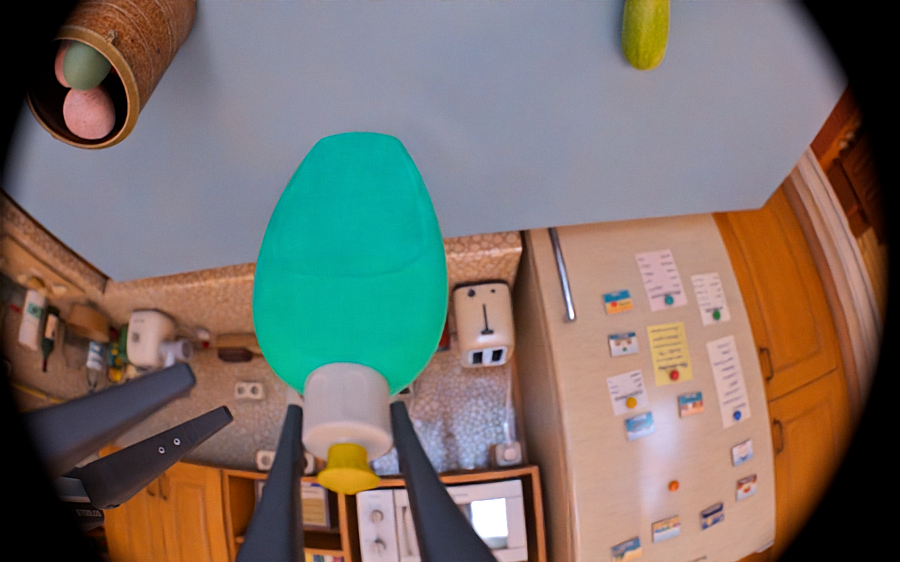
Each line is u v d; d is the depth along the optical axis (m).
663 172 0.713
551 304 0.930
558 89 0.531
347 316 0.132
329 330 0.128
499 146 0.640
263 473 1.077
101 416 0.070
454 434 1.401
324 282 0.142
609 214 0.847
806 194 0.960
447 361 1.530
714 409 0.768
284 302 0.137
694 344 0.848
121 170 0.552
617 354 0.854
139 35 0.237
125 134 0.295
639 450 0.755
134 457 0.116
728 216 1.066
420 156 0.649
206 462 1.368
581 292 0.937
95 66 0.213
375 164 0.228
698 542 0.619
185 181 0.619
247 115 0.518
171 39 0.295
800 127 0.552
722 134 0.603
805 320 0.872
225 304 1.172
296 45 0.428
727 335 0.845
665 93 0.527
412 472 0.101
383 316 0.135
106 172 0.545
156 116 0.473
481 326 1.086
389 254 0.160
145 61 0.257
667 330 0.872
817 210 0.910
